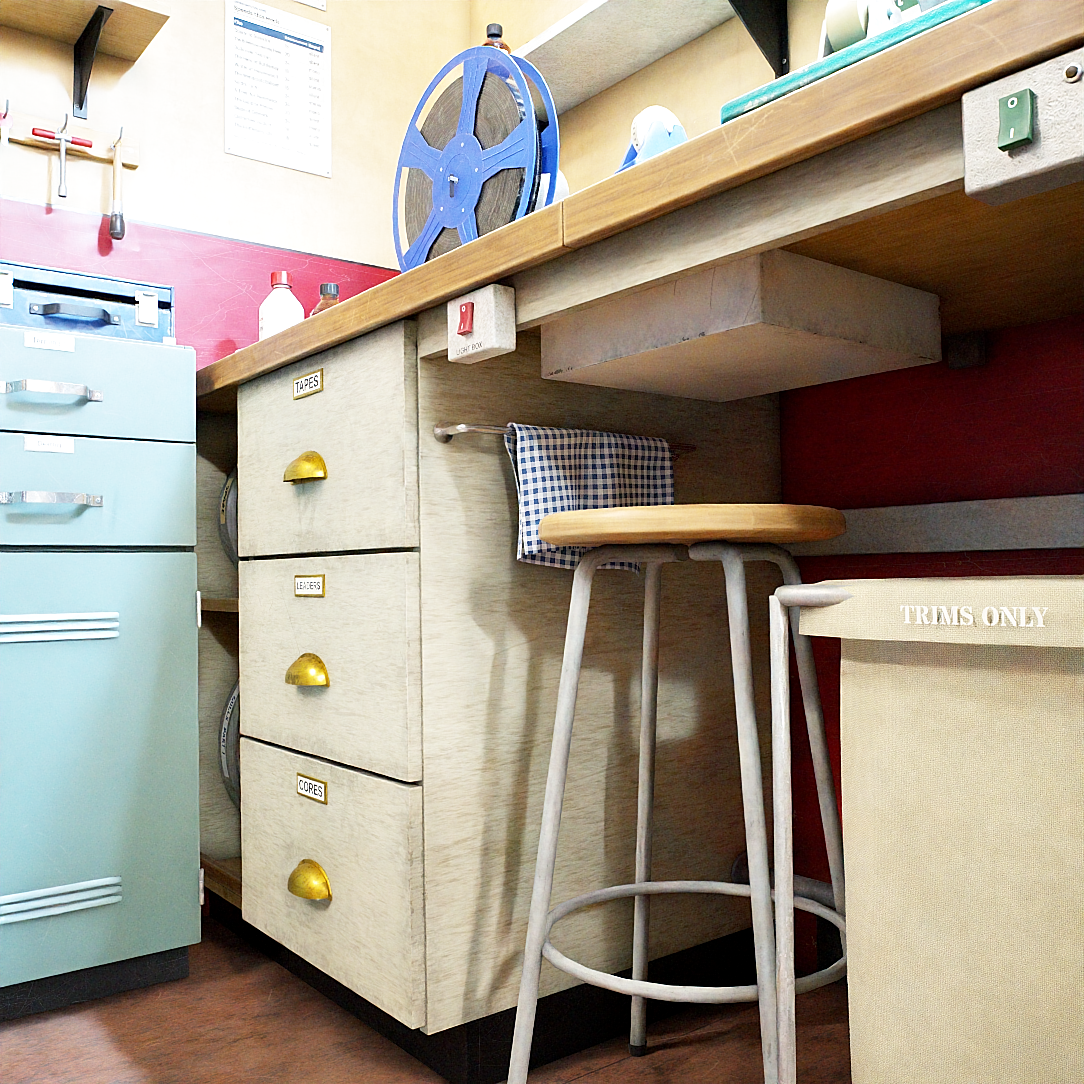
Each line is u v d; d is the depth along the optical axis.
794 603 0.782
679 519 0.911
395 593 1.138
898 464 1.368
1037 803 0.663
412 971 1.110
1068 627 0.624
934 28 0.604
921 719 0.723
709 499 1.418
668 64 1.709
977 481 1.280
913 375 1.351
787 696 0.798
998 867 0.681
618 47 1.680
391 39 2.055
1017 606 0.648
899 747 0.735
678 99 1.691
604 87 1.819
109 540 1.406
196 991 1.442
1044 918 0.659
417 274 1.063
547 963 1.220
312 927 1.299
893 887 0.738
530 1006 1.000
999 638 0.655
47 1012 1.373
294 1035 1.299
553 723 1.237
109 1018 1.353
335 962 1.249
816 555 1.421
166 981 1.477
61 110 1.665
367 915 1.186
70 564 1.374
